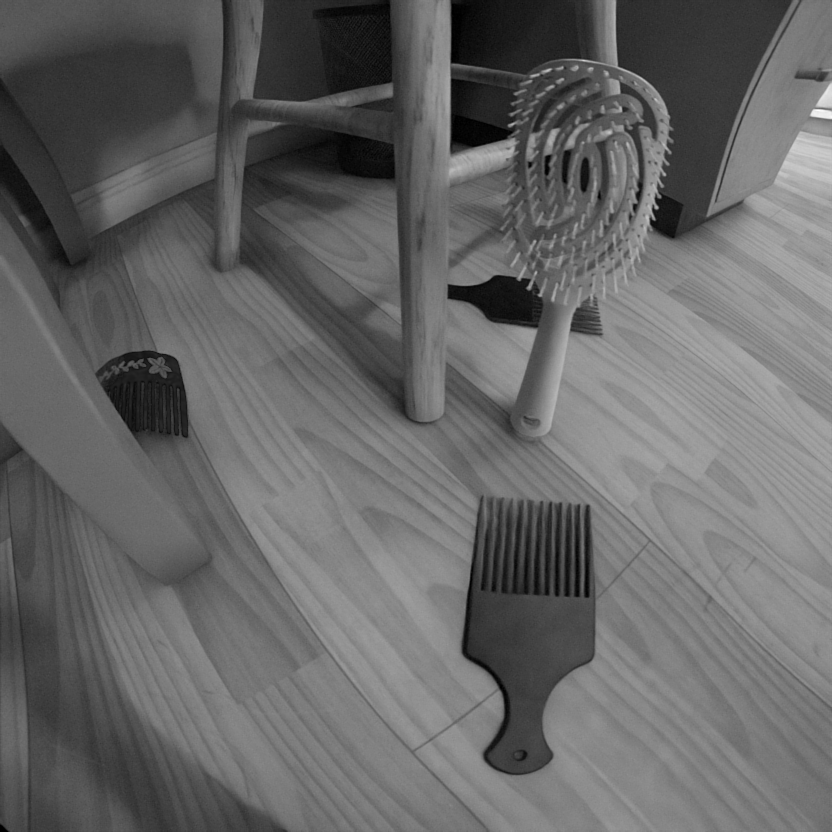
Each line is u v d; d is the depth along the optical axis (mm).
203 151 634
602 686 211
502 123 624
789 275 500
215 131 630
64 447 149
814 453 303
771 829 155
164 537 221
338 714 206
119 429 184
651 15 356
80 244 520
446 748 194
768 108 387
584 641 225
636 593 246
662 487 292
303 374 363
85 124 482
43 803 163
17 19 392
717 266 490
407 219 246
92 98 468
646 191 190
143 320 420
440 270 266
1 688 193
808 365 376
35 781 168
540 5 436
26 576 239
